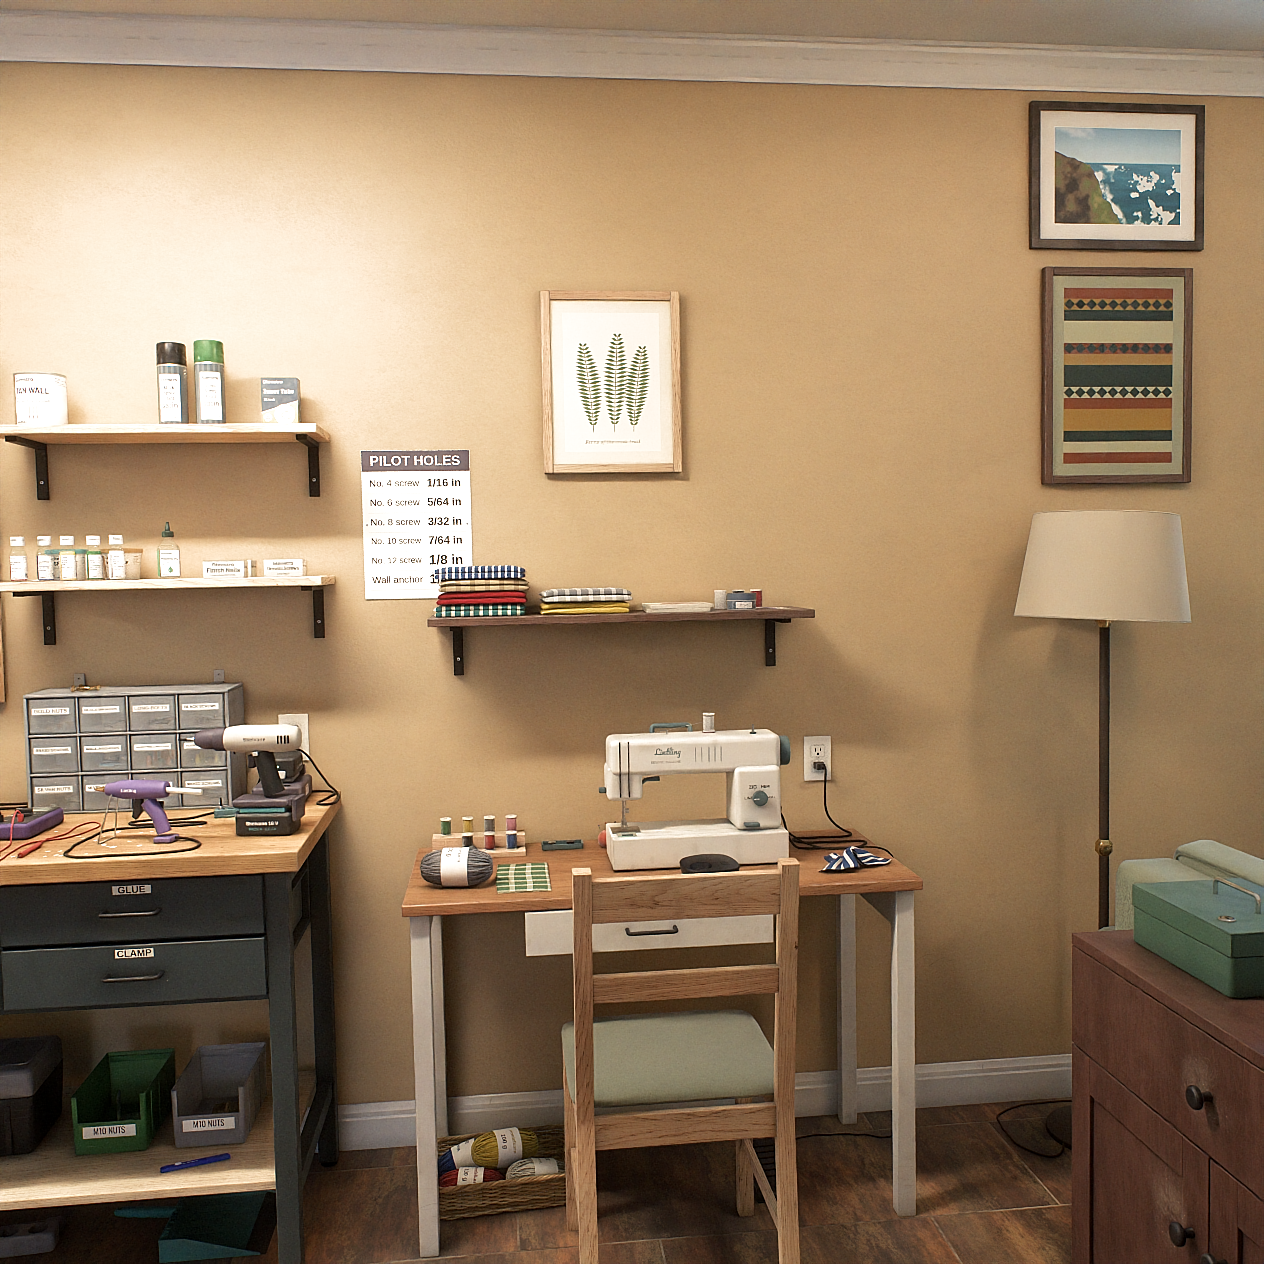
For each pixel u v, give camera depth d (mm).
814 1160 2838
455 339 2869
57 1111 2625
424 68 2819
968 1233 2520
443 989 2877
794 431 2979
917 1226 2550
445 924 2942
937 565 3041
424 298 2856
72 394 2774
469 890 2513
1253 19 2819
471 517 2897
